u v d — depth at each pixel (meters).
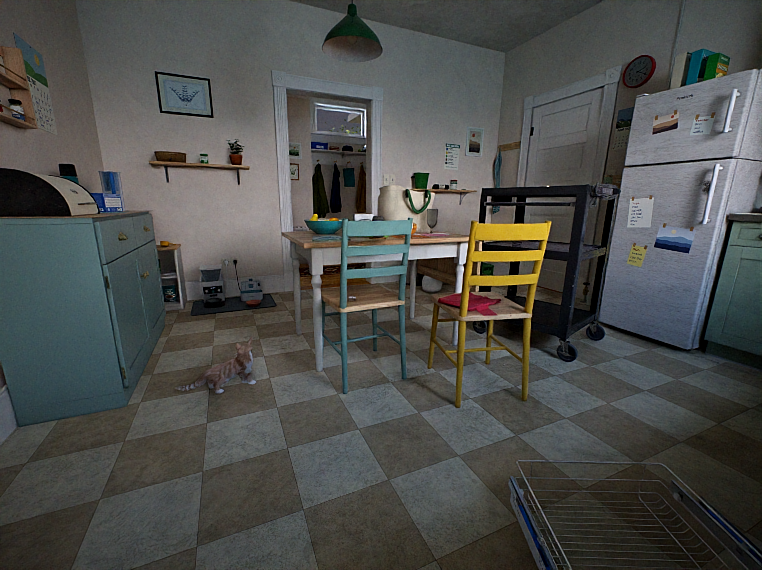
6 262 1.315
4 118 1.502
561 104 3.564
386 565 0.907
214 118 3.108
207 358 2.100
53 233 1.353
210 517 1.041
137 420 1.499
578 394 1.738
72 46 2.456
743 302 1.999
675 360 2.132
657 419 1.540
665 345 2.361
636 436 1.425
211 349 2.229
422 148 4.011
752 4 2.257
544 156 3.812
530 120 3.906
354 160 5.912
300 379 1.860
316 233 2.205
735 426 1.496
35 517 1.035
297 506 1.081
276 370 1.958
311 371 1.950
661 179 2.238
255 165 3.330
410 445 1.359
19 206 1.314
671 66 2.672
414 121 3.897
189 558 0.920
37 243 1.340
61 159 2.122
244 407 1.601
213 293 3.164
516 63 4.044
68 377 1.478
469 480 1.189
